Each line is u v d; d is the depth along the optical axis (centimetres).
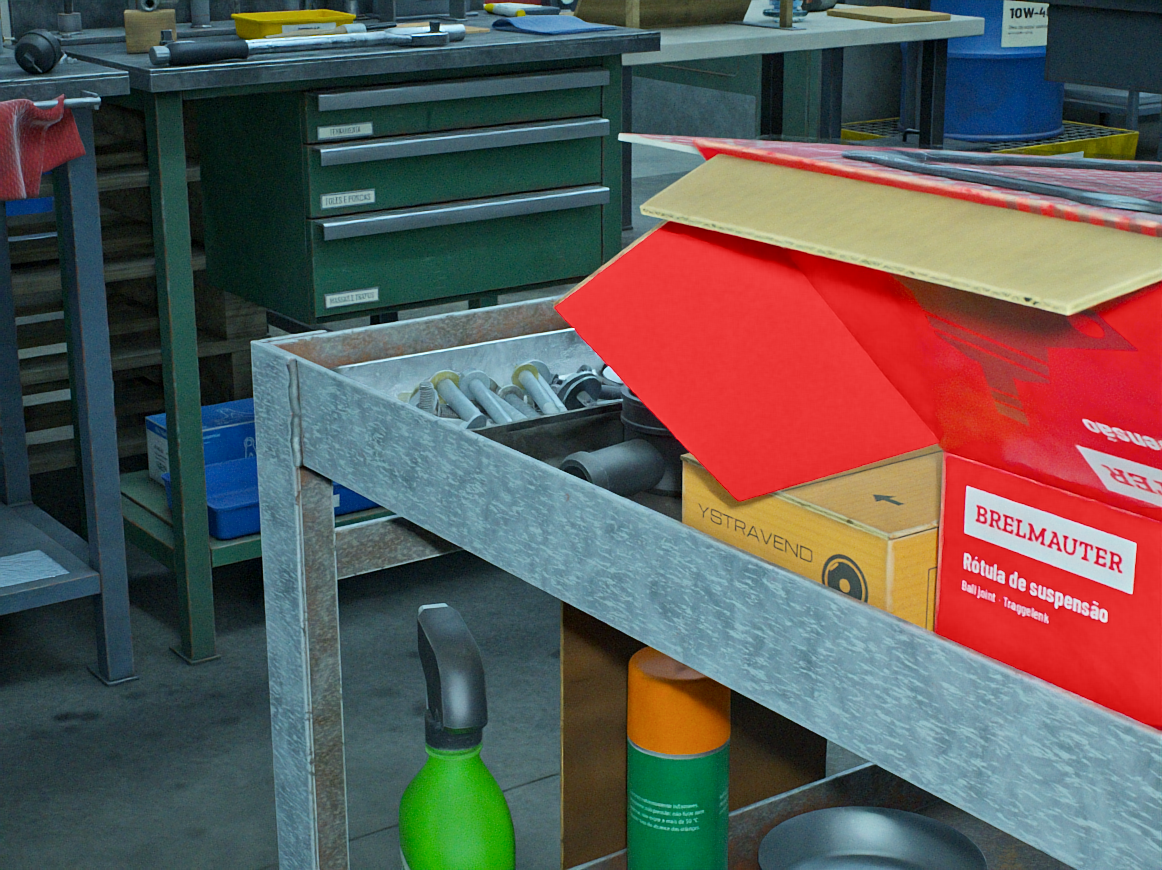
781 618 73.5
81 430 280.2
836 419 65.3
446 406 107.2
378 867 237.8
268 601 109.9
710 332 62.4
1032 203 47.5
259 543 297.7
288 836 113.2
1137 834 61.0
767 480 67.4
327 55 279.9
